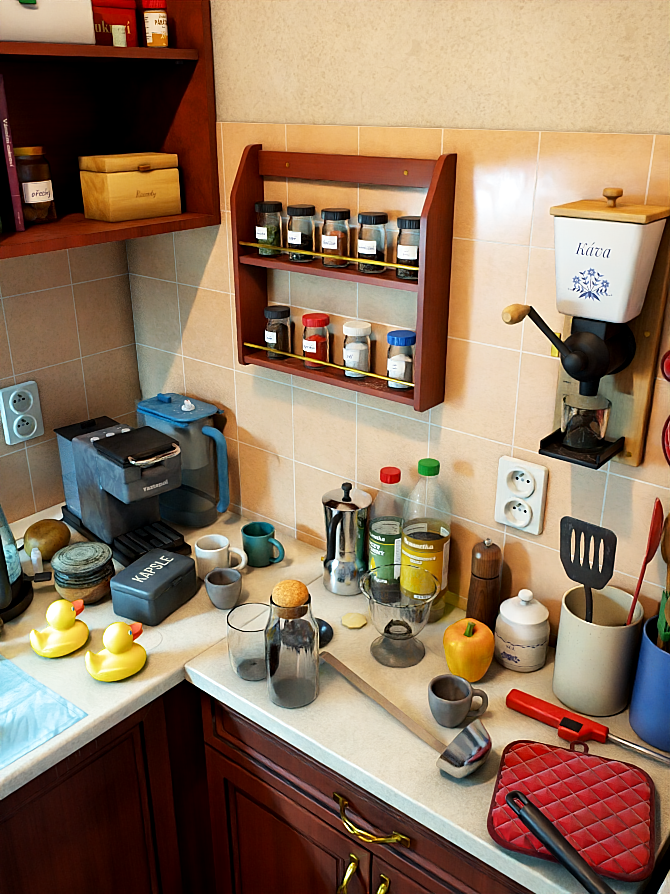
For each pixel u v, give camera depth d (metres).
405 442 1.437
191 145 1.521
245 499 1.764
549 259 1.168
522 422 1.277
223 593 1.439
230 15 1.401
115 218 1.457
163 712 1.361
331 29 1.285
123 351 1.820
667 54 1.000
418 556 1.370
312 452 1.591
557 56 1.082
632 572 1.236
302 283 1.475
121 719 1.250
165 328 1.758
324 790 1.236
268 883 1.425
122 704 1.247
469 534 1.410
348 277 1.318
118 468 1.491
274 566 1.601
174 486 1.569
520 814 0.917
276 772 1.304
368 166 1.297
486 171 1.188
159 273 1.716
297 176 1.392
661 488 1.167
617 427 1.164
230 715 1.341
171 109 1.525
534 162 1.139
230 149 1.486
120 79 1.587
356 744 1.165
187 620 1.439
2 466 1.661
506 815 1.013
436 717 1.186
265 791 1.329
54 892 1.280
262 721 1.236
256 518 1.760
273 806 1.328
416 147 1.247
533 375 1.240
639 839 0.980
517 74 1.123
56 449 1.749
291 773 1.282
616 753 1.147
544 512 1.301
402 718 1.199
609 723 1.202
